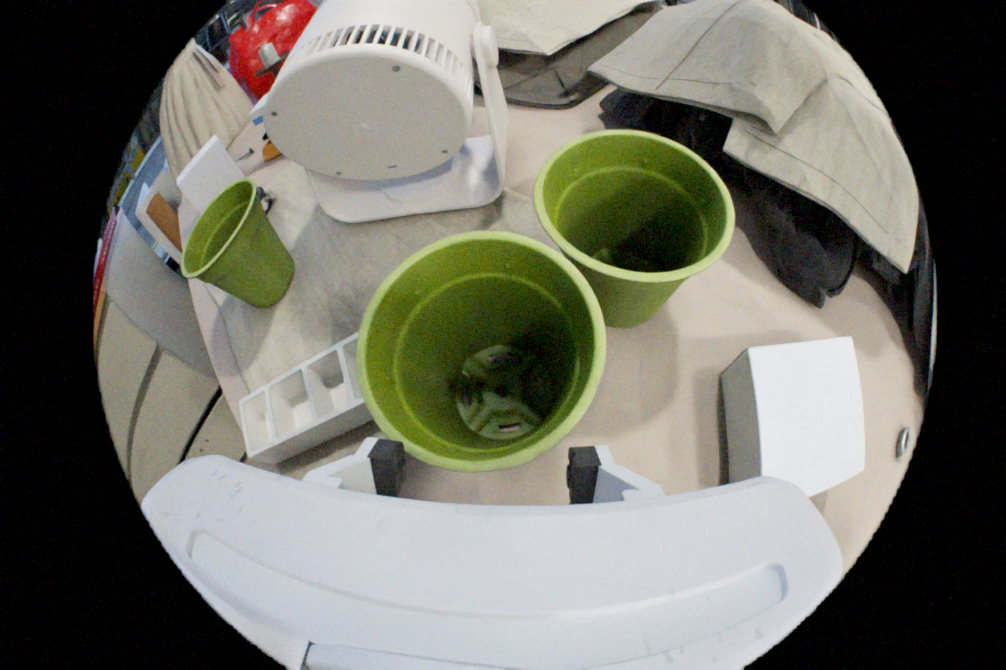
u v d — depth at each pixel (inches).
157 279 24.25
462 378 10.87
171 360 20.06
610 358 10.78
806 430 6.77
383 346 7.48
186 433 23.40
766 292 10.85
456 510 3.38
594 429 9.92
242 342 13.09
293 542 2.48
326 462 10.39
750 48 7.58
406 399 7.58
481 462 5.84
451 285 8.51
